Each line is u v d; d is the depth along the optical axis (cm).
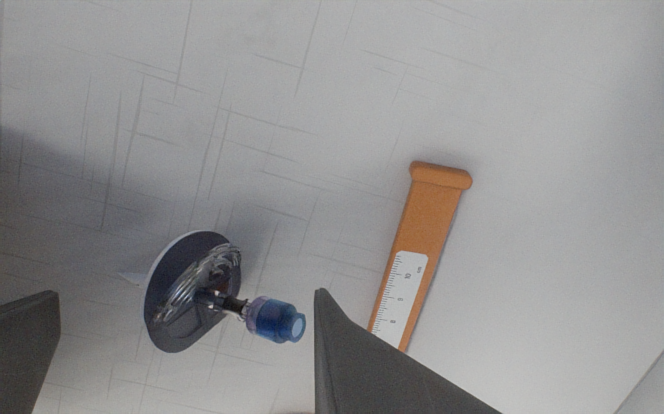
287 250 18.3
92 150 16.5
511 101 16.1
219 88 15.7
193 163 16.8
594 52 15.5
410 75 15.6
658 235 18.4
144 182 17.0
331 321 9.9
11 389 11.0
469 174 16.8
